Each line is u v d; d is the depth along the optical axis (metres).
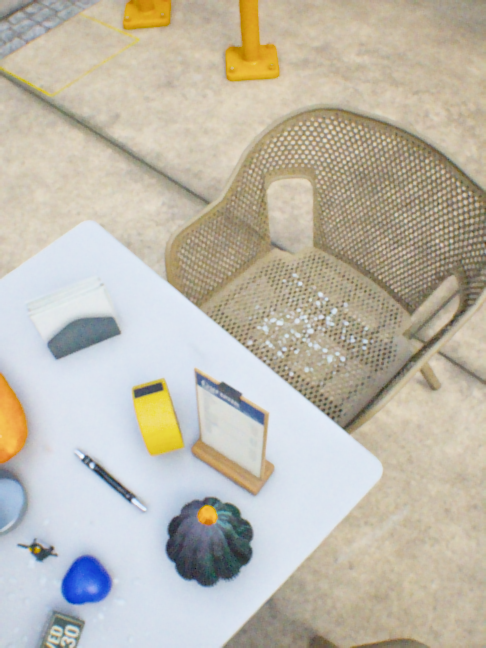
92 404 0.990
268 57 2.674
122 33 2.895
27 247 2.157
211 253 1.403
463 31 2.809
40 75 2.735
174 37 2.852
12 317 1.090
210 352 1.035
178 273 1.351
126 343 1.051
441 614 1.457
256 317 1.427
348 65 2.674
